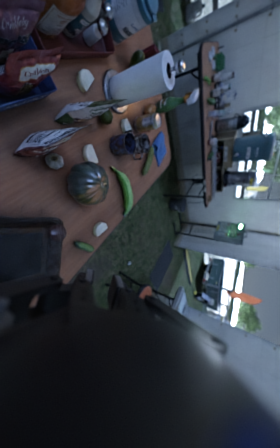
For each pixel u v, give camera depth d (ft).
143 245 8.114
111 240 6.026
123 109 2.255
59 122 1.578
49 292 0.326
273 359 6.066
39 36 1.343
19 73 0.957
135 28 1.796
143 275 8.554
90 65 1.796
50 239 1.471
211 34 5.949
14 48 1.067
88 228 2.088
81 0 1.122
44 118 1.491
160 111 2.937
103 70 1.944
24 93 1.274
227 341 6.842
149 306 0.373
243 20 5.407
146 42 2.520
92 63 1.812
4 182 1.315
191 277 17.142
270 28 5.264
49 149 1.256
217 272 18.604
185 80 7.208
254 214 9.722
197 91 2.625
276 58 5.598
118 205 2.509
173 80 1.826
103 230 2.221
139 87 1.822
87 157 1.856
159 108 2.903
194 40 6.273
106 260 6.005
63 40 1.520
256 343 6.528
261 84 6.162
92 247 2.069
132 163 2.650
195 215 12.089
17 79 0.987
